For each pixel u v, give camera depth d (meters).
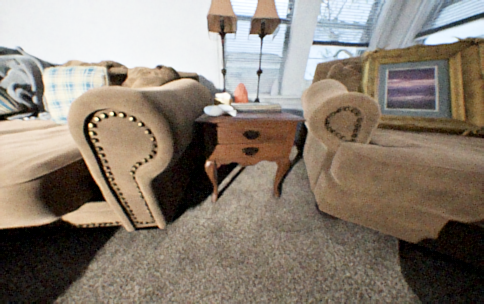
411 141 0.426
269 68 1.168
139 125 0.279
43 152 0.306
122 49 0.989
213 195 0.648
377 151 0.344
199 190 0.736
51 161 0.288
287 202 0.651
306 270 0.396
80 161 0.325
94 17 0.894
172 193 0.488
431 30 0.908
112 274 0.386
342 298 0.345
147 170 0.328
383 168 0.321
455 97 0.493
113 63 0.748
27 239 0.475
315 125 0.485
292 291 0.353
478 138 0.460
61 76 0.576
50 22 0.883
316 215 0.582
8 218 0.238
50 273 0.384
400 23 1.056
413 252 0.446
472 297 0.347
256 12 0.685
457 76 0.504
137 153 0.317
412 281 0.378
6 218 0.237
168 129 0.295
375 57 0.636
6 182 0.237
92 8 0.873
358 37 1.135
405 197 0.322
